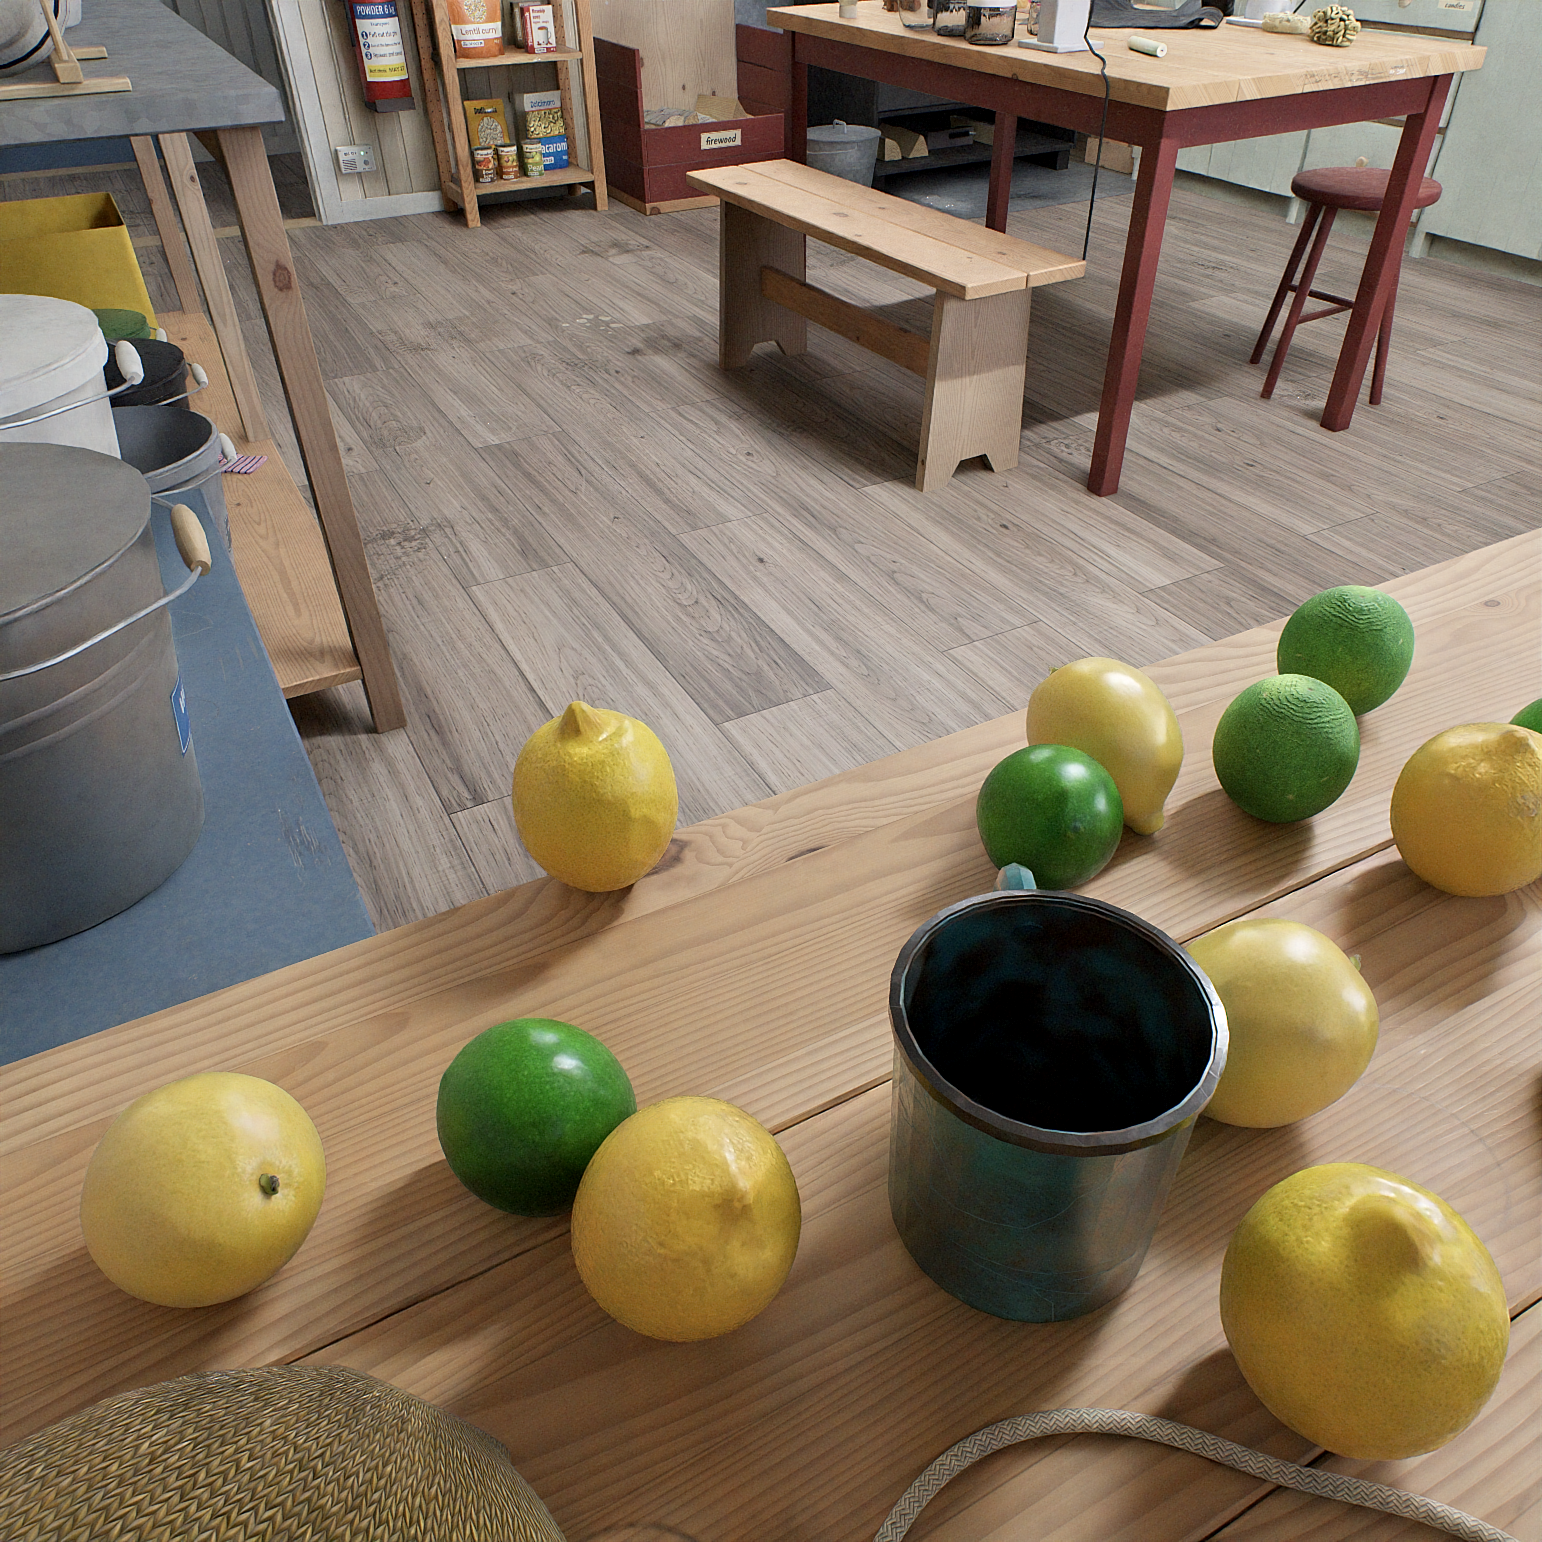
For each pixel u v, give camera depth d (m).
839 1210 0.363
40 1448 0.290
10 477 0.824
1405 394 2.879
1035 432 2.725
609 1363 0.327
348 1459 0.287
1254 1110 0.359
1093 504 2.427
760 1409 0.317
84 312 1.127
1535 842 0.423
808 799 0.518
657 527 2.367
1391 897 0.467
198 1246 0.306
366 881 1.564
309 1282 0.346
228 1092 0.326
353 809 1.682
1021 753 0.451
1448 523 2.341
